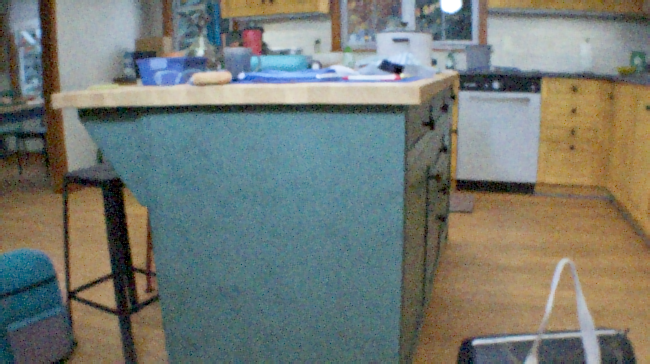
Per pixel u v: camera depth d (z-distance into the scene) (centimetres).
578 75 336.4
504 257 253.5
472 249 266.6
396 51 230.9
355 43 449.4
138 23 484.4
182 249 126.4
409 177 111.4
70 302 173.9
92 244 285.0
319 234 113.9
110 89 130.9
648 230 245.9
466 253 261.3
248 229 119.2
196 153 118.9
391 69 138.0
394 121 103.1
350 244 112.2
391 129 103.7
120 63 464.4
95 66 431.7
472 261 250.3
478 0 407.3
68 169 407.2
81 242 288.3
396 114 102.7
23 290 151.8
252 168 115.3
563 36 387.8
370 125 104.8
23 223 326.1
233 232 120.6
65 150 402.5
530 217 318.0
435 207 184.5
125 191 411.9
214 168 118.3
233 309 125.8
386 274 111.2
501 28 402.3
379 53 239.3
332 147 108.4
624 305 192.7
